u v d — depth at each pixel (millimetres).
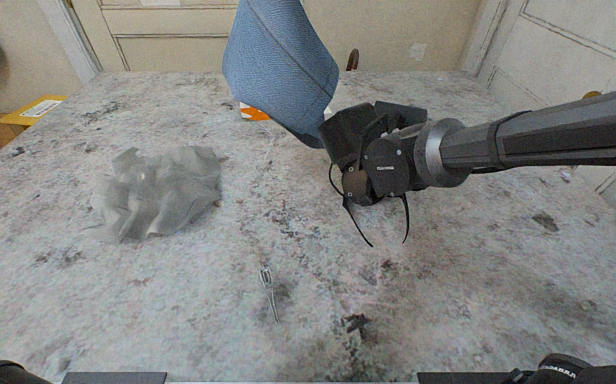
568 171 688
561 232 556
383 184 270
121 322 434
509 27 1098
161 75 1105
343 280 483
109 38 1350
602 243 537
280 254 521
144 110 906
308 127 418
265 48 369
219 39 1371
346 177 335
